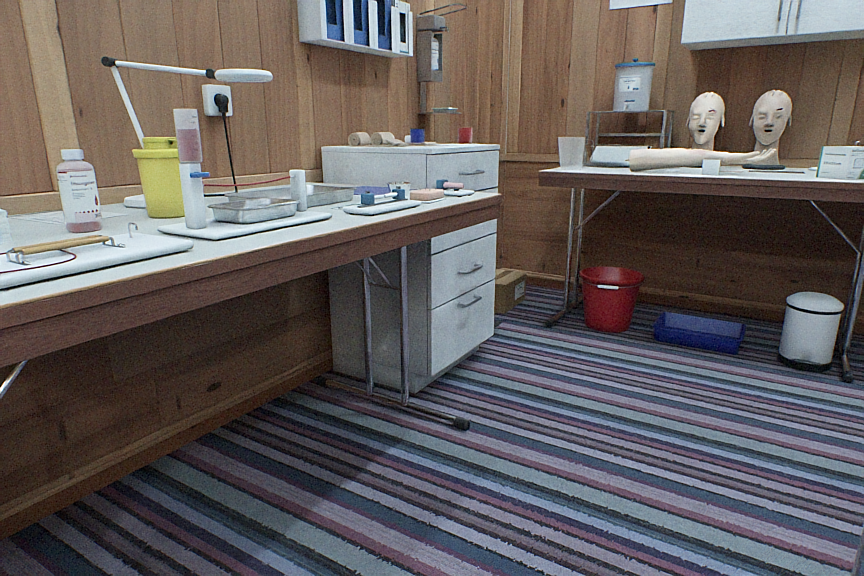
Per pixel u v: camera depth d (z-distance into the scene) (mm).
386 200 1337
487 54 2986
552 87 3113
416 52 2444
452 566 1228
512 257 3485
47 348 641
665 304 3051
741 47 2611
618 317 2599
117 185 1435
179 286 773
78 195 991
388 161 1858
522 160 3296
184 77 1547
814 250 2644
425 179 1798
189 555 1263
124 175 1446
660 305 3036
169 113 1525
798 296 2212
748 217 2756
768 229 2723
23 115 1239
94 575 1208
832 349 2192
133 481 1531
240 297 1820
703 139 2556
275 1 1770
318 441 1724
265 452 1666
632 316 2860
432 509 1413
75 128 1332
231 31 1652
